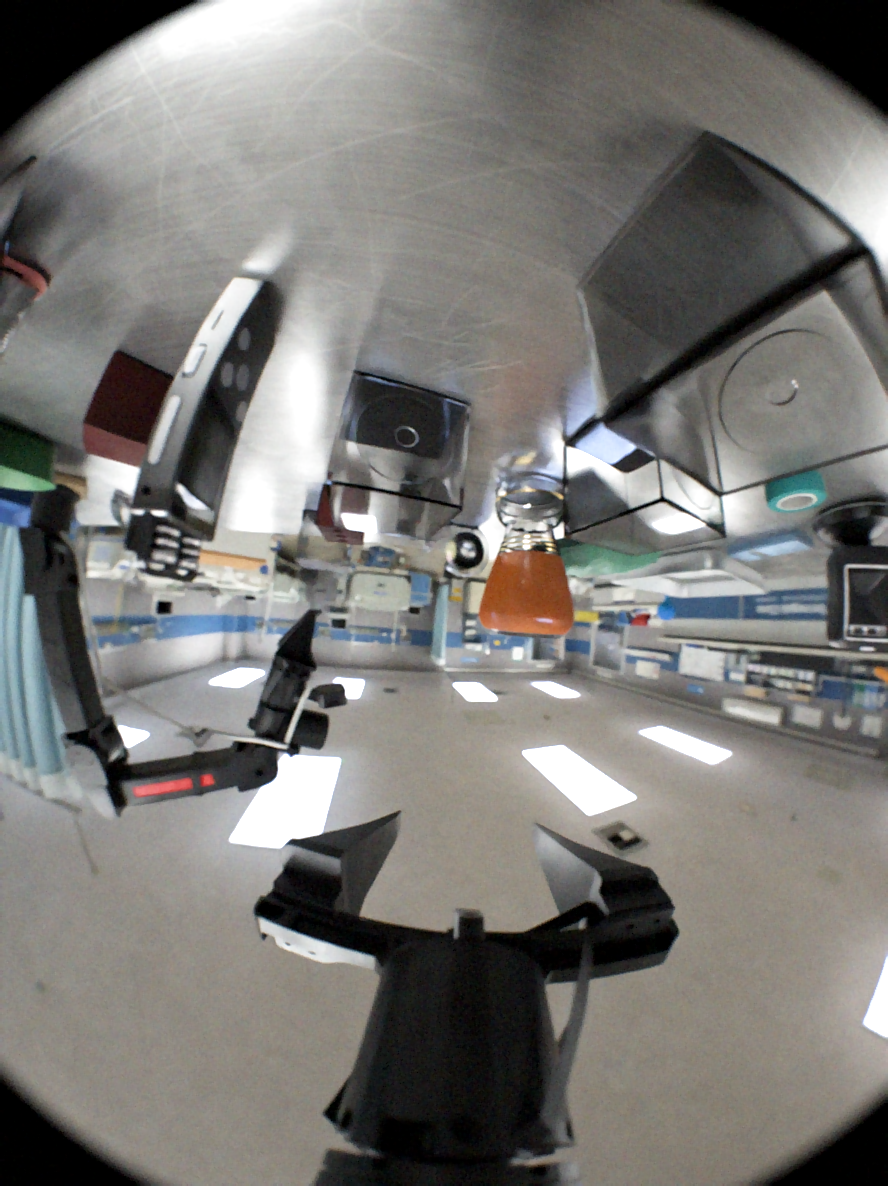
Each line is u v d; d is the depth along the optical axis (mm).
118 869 625
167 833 1025
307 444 200
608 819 1777
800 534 209
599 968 53
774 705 2751
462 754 2938
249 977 484
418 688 5676
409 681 6209
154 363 87
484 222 51
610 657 8532
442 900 1109
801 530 204
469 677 7133
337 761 2456
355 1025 421
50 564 158
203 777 277
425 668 6913
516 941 62
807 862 749
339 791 1997
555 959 61
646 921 59
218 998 341
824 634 1081
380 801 1957
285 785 1904
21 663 484
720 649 2107
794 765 1914
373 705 4311
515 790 2259
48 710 553
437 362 122
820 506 150
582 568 314
